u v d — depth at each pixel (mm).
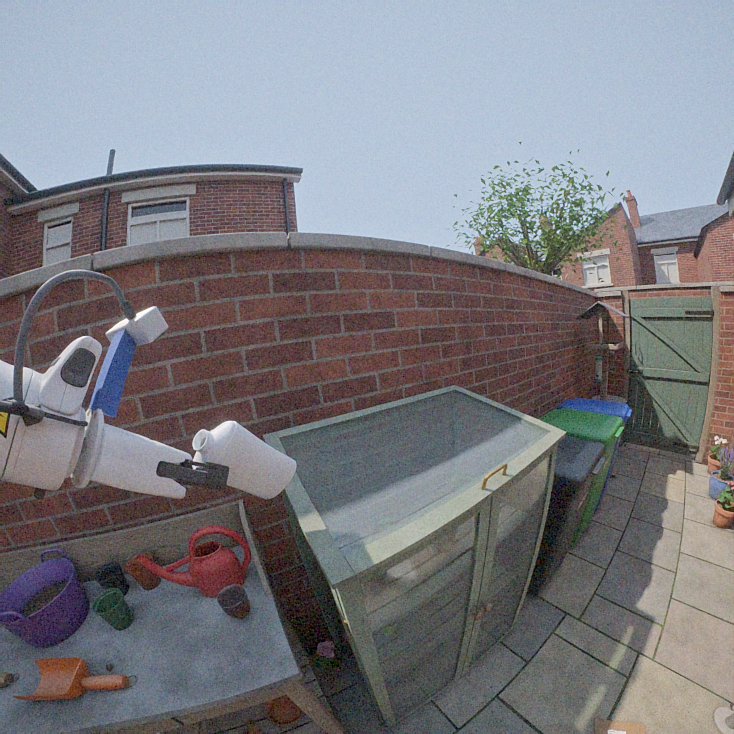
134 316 186
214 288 656
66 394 122
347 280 860
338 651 887
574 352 2004
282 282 753
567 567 1207
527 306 1470
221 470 291
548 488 735
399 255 952
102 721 145
